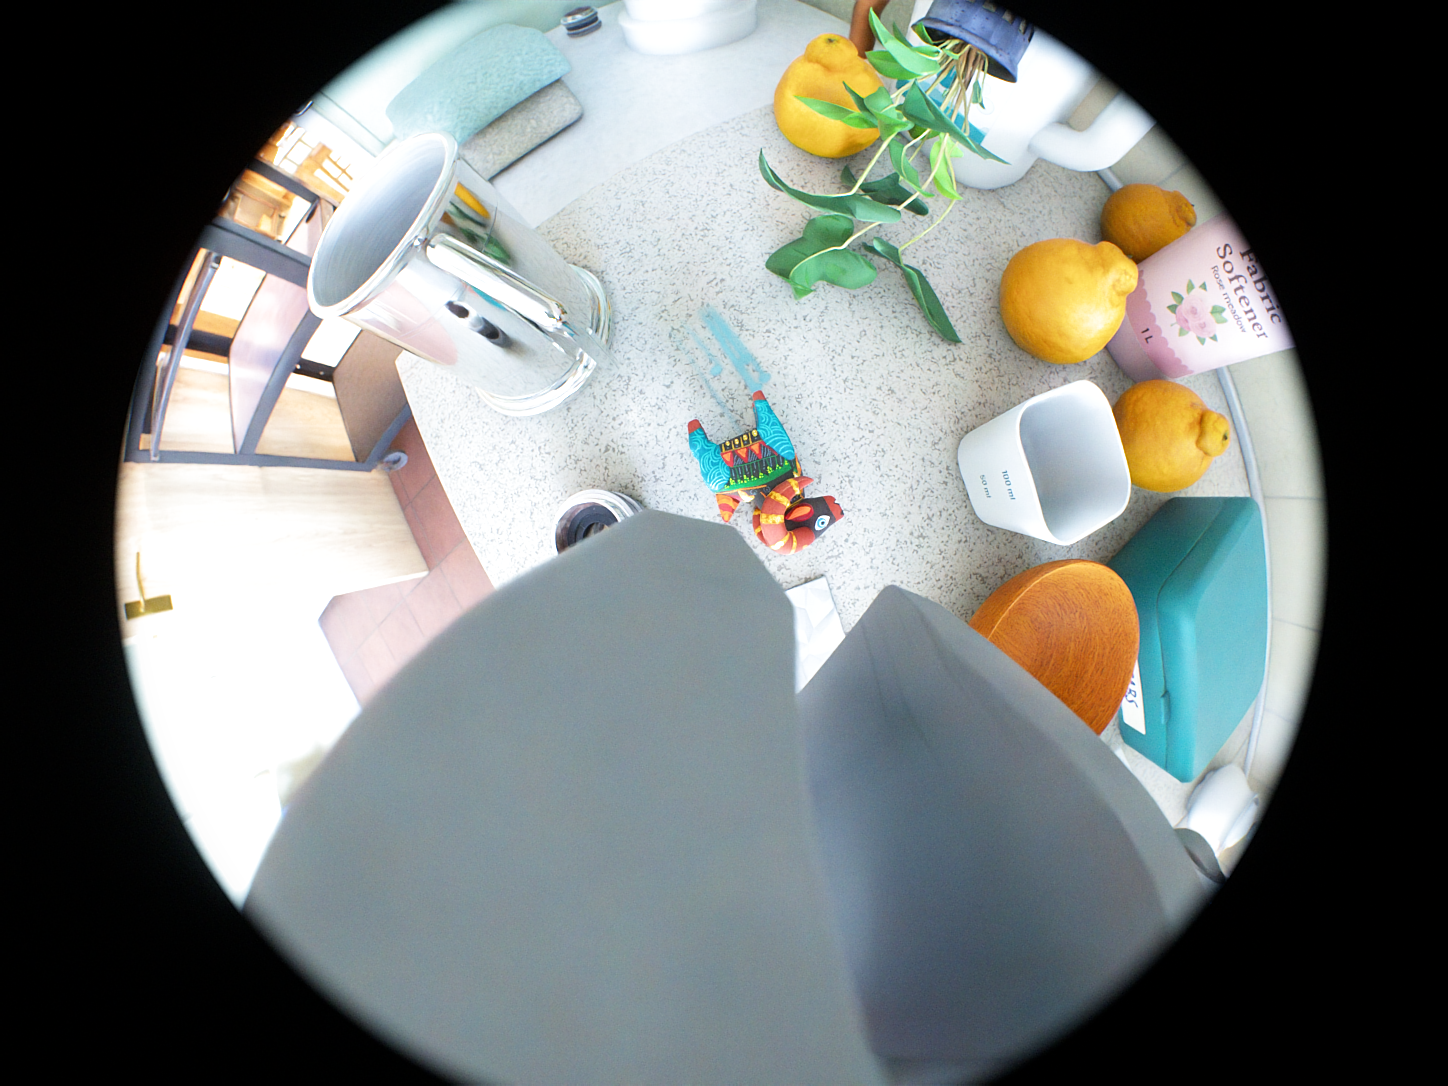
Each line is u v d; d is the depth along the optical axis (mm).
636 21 151
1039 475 164
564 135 210
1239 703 92
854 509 183
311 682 1170
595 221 179
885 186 136
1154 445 118
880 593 66
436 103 123
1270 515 122
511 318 122
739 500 164
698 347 182
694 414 186
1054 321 120
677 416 187
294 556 690
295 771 868
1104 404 108
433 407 200
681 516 54
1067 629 159
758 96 191
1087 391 112
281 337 479
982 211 154
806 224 157
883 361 174
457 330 108
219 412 503
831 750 59
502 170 218
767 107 159
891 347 172
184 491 372
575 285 150
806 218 168
